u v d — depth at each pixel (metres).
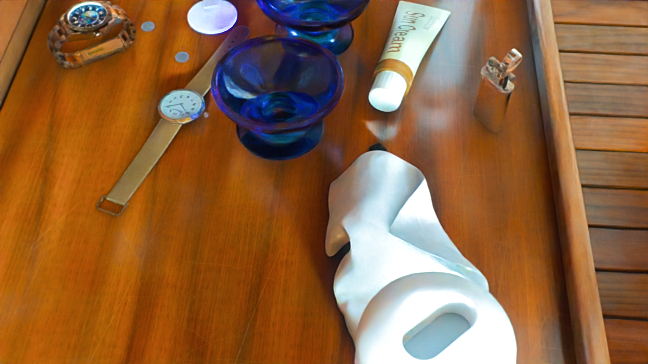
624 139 1.842
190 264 0.607
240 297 0.590
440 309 0.304
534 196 0.649
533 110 0.707
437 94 0.718
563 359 0.562
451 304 0.304
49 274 0.601
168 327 0.575
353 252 0.551
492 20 0.779
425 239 0.582
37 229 0.626
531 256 0.614
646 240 1.671
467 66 0.740
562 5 2.128
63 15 0.714
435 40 0.761
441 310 0.306
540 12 0.741
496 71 0.662
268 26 0.772
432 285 0.302
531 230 0.629
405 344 0.301
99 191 0.649
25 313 0.581
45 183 0.653
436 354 0.299
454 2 0.795
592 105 1.906
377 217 0.566
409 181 0.613
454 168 0.666
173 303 0.587
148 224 0.629
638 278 1.615
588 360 0.531
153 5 0.789
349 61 0.743
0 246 0.616
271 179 0.658
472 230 0.628
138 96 0.714
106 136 0.685
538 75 0.719
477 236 0.625
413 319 0.293
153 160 0.665
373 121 0.698
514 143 0.683
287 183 0.655
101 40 0.758
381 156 0.614
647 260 1.641
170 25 0.772
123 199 0.640
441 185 0.655
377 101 0.691
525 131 0.692
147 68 0.736
